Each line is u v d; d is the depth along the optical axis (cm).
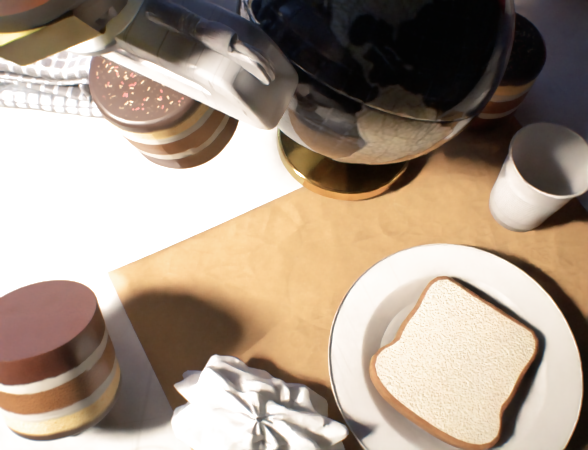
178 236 62.9
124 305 59.7
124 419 56.1
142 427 56.0
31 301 51.9
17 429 50.6
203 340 59.2
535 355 58.7
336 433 53.5
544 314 60.8
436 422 55.8
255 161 66.7
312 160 65.4
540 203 59.5
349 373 57.3
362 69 46.2
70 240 61.9
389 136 49.6
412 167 67.8
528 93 72.6
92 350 49.6
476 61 47.8
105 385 51.4
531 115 71.5
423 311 59.4
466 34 46.5
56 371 47.9
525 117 71.3
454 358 58.0
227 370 55.0
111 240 62.2
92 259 61.3
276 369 58.7
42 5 27.8
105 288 60.4
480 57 47.9
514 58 64.5
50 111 65.8
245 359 58.8
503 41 49.4
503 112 67.7
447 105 48.7
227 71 34.9
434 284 60.5
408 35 45.3
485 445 55.4
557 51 75.2
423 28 45.4
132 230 62.8
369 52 45.7
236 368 55.4
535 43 65.5
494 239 65.3
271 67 34.8
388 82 46.5
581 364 61.1
